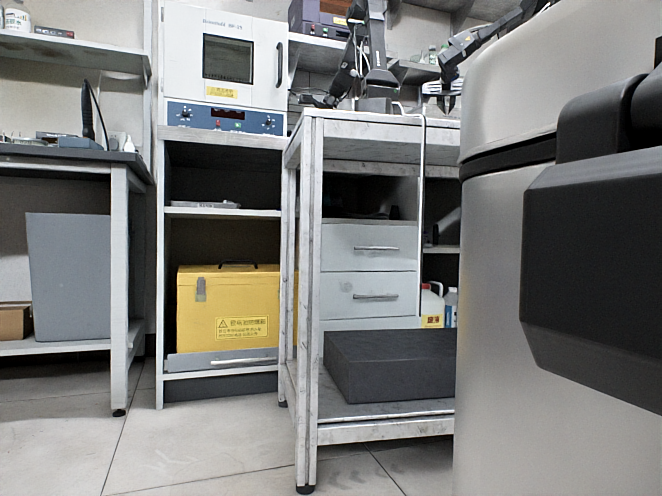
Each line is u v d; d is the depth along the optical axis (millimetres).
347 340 1154
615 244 66
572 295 74
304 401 855
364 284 1444
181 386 1322
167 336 1554
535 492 112
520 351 117
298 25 1703
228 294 1324
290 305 1284
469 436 139
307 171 837
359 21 1246
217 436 1105
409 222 1512
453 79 1282
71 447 1033
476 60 137
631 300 64
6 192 1599
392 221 1490
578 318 73
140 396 1360
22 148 1066
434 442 1098
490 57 128
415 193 1531
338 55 1793
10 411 1228
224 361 1272
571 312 74
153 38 1743
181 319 1281
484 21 2272
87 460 977
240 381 1382
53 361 1668
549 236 79
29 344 1304
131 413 1232
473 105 137
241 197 1874
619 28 89
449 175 1378
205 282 1300
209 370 1305
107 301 1373
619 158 70
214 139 1244
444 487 902
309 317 857
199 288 1286
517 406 118
